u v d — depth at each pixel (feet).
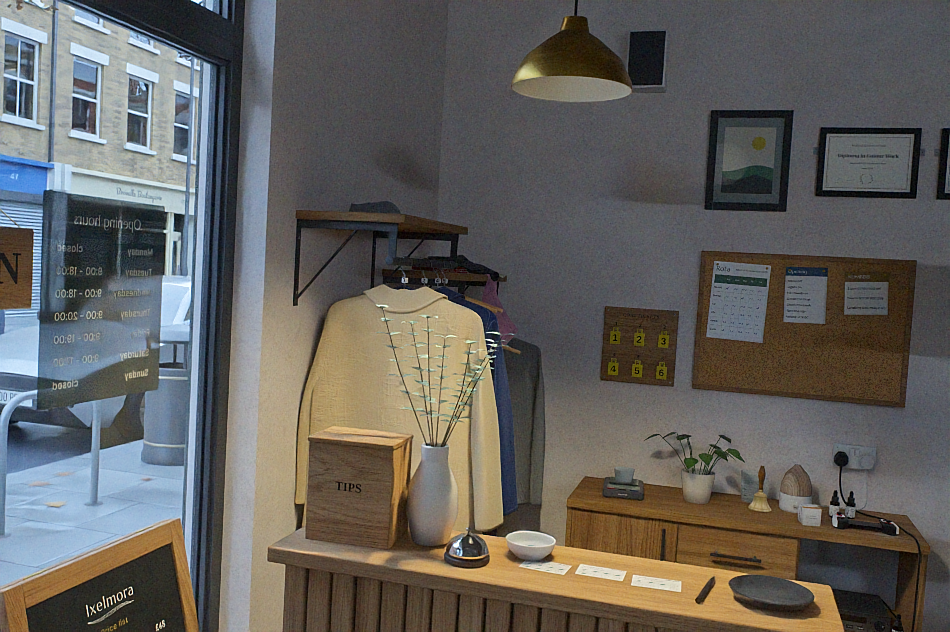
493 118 11.916
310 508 5.486
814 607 4.809
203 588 7.903
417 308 8.315
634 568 5.290
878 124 10.529
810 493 10.405
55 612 5.782
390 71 10.275
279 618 8.567
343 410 8.633
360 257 9.819
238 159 7.888
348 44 9.161
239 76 7.807
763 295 10.929
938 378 10.428
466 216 12.073
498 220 11.942
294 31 8.067
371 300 8.471
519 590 4.864
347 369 8.609
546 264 11.768
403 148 10.829
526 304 11.866
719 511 10.268
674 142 11.230
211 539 7.908
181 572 7.019
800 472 10.426
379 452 5.362
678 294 11.276
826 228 10.735
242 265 7.911
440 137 12.108
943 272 10.376
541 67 5.349
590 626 4.900
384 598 5.261
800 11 10.742
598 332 11.593
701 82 11.109
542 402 10.978
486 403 8.041
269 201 7.847
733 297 11.034
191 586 7.106
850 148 10.590
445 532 5.497
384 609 5.264
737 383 11.061
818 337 10.765
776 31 10.829
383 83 10.103
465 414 8.339
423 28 11.203
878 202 10.556
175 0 6.874
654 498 10.709
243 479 7.979
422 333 8.312
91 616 6.071
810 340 10.793
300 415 8.589
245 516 7.985
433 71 11.663
